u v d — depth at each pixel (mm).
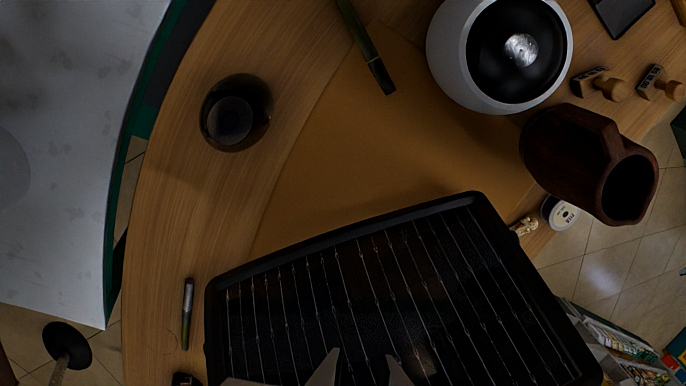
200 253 300
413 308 323
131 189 591
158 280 273
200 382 391
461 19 222
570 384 302
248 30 185
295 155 310
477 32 232
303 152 314
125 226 634
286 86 254
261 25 191
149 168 196
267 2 176
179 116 192
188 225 270
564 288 2437
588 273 2473
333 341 290
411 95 339
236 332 271
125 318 252
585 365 312
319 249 333
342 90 292
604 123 315
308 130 301
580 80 412
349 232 347
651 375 2974
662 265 3078
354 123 326
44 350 432
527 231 564
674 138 1945
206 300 269
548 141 396
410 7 264
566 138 385
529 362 314
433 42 246
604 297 2863
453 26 227
